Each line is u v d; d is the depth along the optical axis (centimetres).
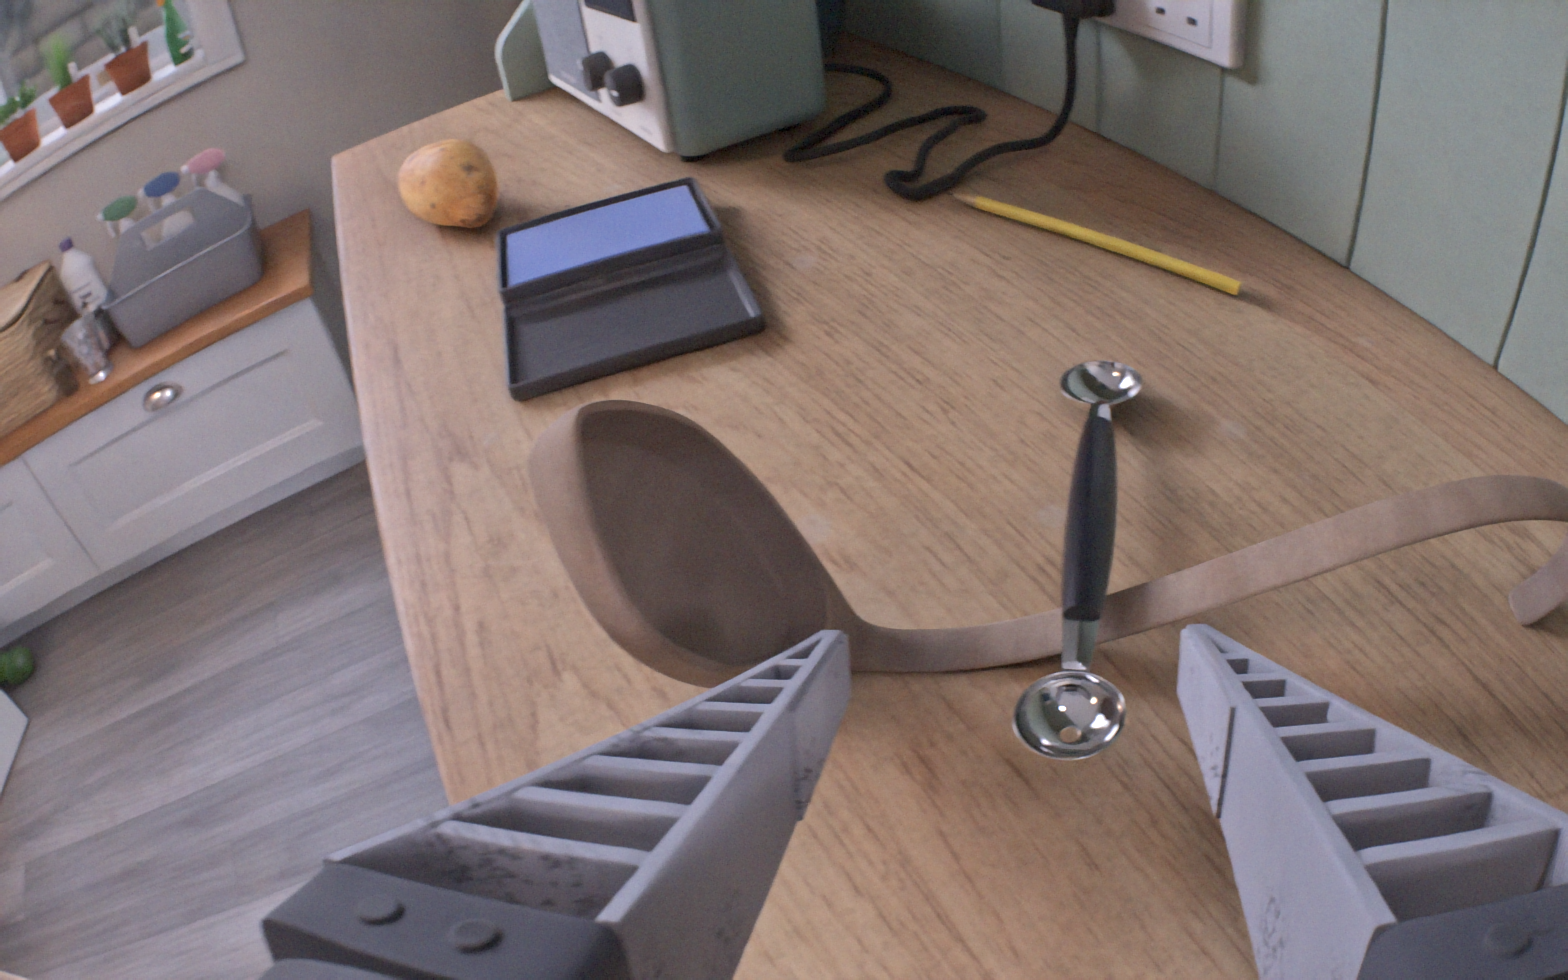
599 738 24.9
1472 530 25.6
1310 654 23.5
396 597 29.8
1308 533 22.0
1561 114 22.9
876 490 30.8
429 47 173.3
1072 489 26.7
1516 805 6.9
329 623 149.2
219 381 150.8
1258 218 42.0
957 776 22.8
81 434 138.9
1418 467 28.1
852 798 22.7
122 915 105.0
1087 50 47.8
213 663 144.4
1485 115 26.5
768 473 32.0
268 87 159.5
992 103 55.6
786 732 12.9
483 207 47.6
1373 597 24.5
